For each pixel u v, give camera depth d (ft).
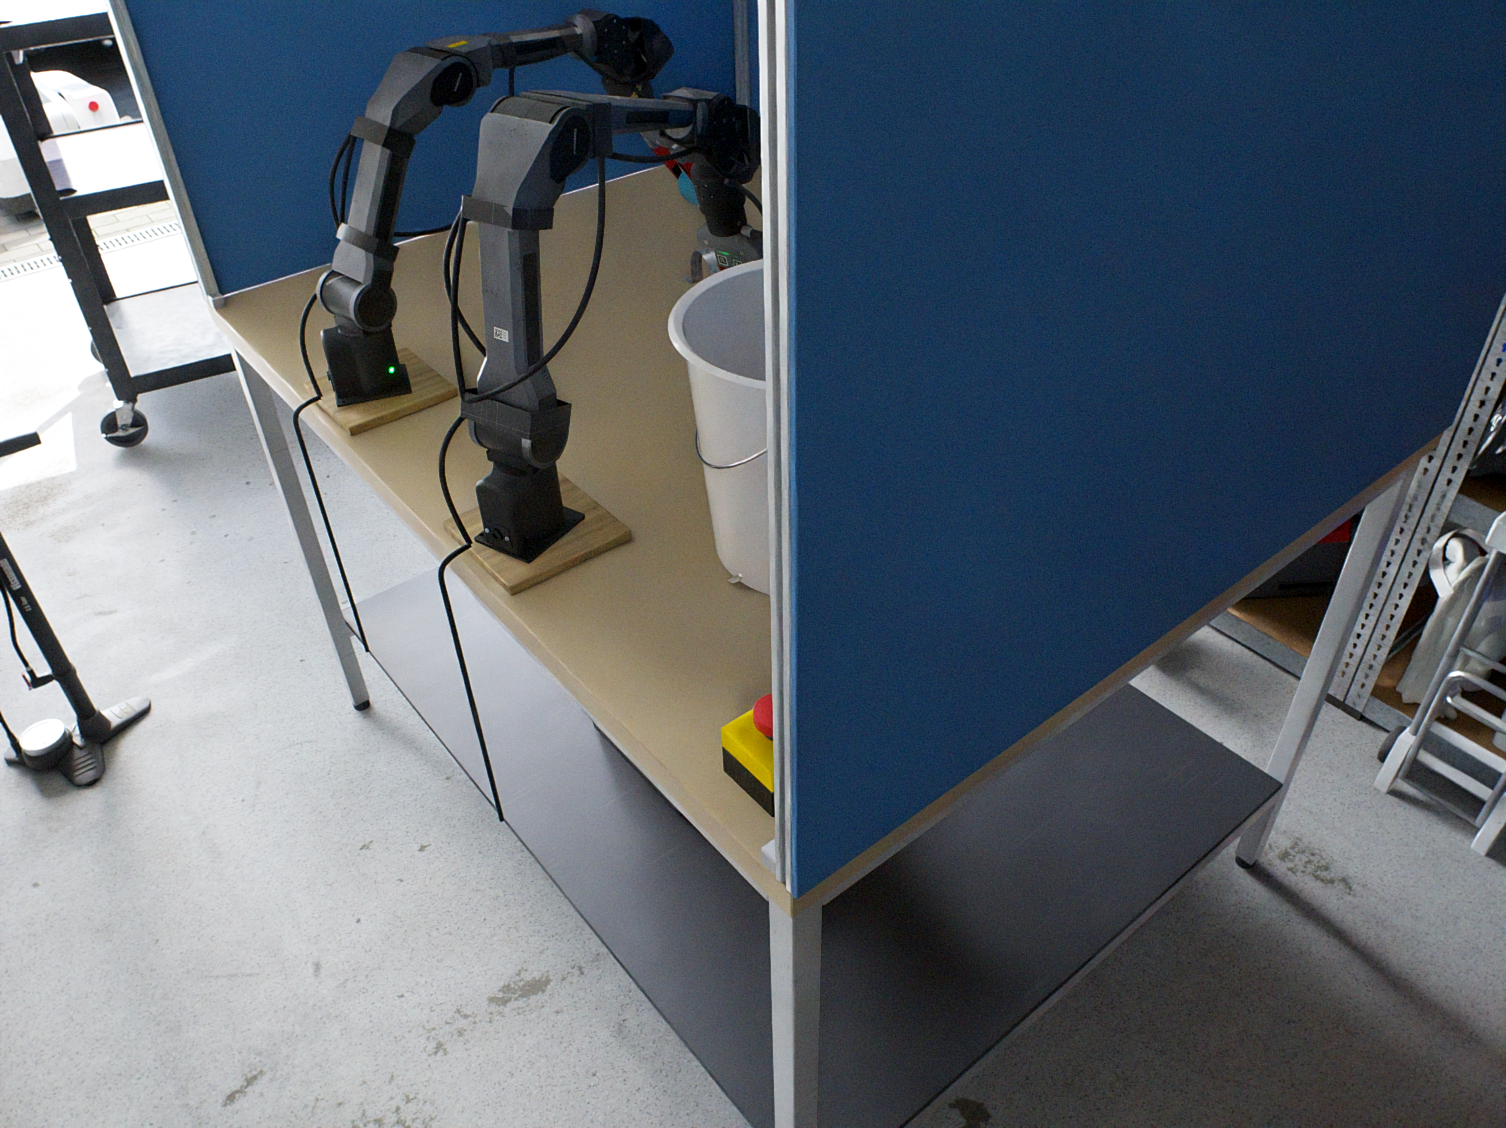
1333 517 4.198
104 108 14.456
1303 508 3.885
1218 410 3.085
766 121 1.742
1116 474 2.883
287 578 8.530
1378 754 6.788
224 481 9.568
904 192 1.909
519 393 3.665
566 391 4.909
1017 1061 5.487
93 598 8.399
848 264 1.907
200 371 9.901
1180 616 3.632
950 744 3.019
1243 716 7.211
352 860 6.505
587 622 3.738
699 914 5.313
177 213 5.402
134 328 10.434
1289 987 5.746
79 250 8.921
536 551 3.944
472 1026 5.695
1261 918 6.065
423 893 6.321
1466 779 6.275
